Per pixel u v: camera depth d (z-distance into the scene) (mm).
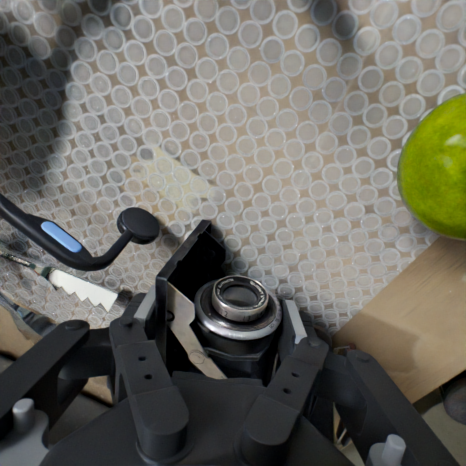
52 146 195
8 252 221
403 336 217
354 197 179
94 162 195
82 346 129
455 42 140
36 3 160
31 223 148
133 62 165
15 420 93
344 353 220
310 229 192
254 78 159
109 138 186
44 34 166
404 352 223
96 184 202
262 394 103
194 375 117
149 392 95
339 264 200
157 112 175
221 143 177
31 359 111
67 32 164
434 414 998
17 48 172
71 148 193
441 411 1025
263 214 193
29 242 234
